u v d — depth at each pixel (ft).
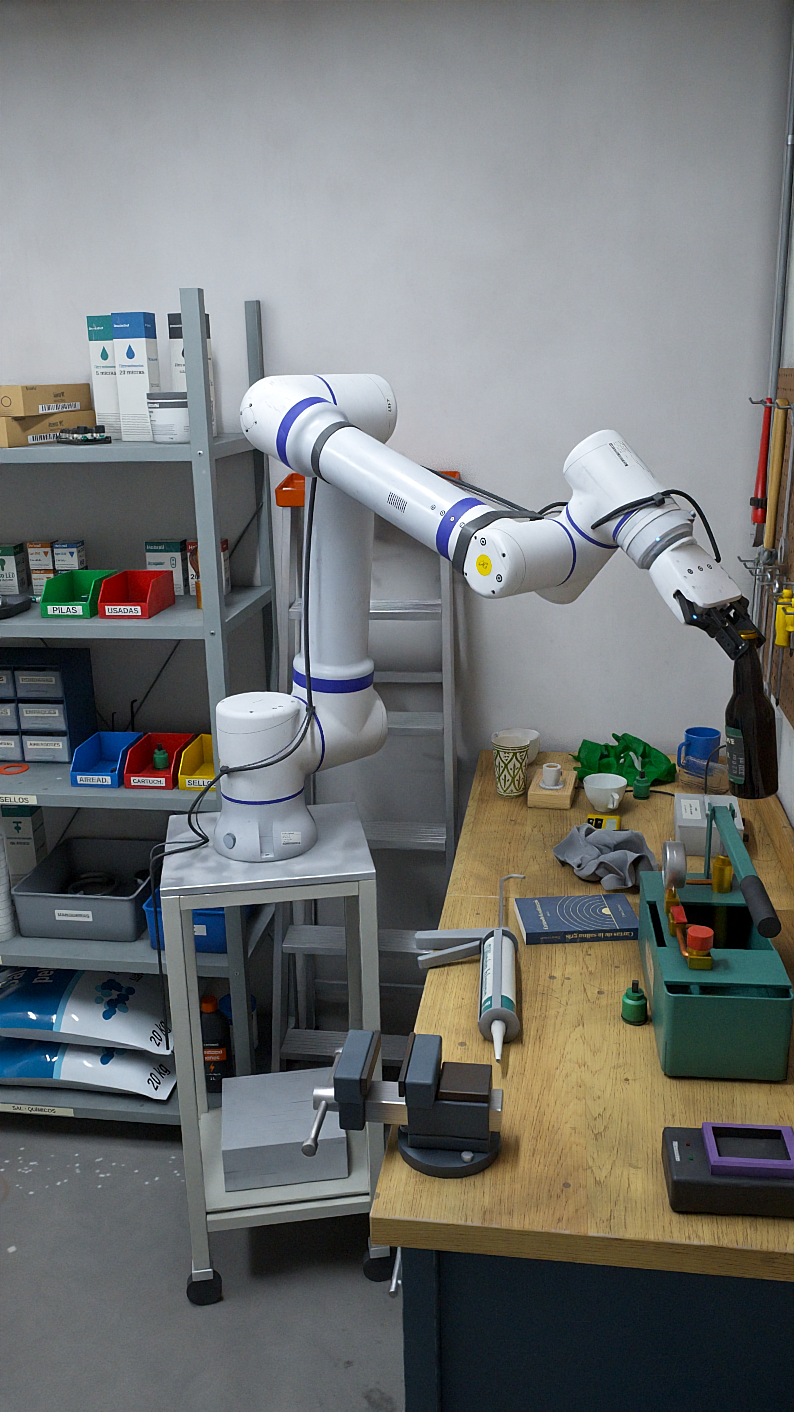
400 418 8.503
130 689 9.442
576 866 6.704
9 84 8.233
